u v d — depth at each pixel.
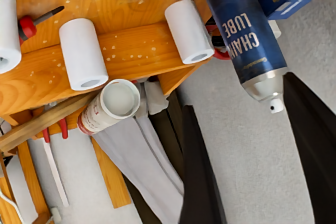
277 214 0.663
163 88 0.576
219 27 0.305
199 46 0.341
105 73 0.311
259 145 0.676
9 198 0.542
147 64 0.380
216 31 0.636
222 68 0.740
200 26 0.348
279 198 0.644
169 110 0.994
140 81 0.549
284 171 0.605
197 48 0.341
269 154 0.647
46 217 0.932
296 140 0.082
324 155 0.063
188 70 0.449
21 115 0.437
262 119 0.640
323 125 0.061
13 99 0.321
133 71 0.372
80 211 1.055
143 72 0.376
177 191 0.912
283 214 0.638
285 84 0.077
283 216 0.639
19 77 0.329
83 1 0.278
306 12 0.432
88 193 1.081
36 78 0.335
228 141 0.818
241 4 0.280
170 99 0.988
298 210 0.578
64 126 0.562
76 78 0.297
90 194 1.083
